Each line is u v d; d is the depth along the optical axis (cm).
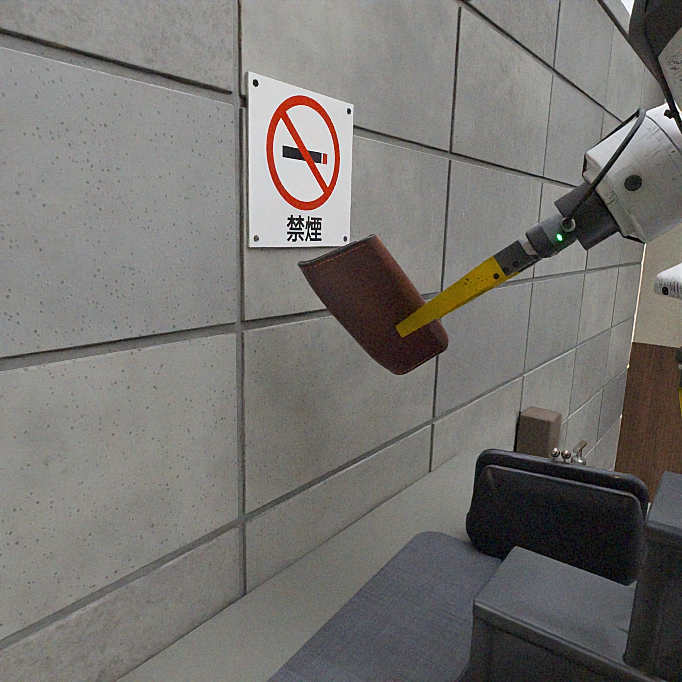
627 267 182.4
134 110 39.7
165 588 48.4
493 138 87.4
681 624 30.9
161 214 42.6
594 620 36.6
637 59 152.8
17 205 34.5
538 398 126.1
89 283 38.9
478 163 85.6
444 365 85.4
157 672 45.9
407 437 79.9
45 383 37.6
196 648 48.6
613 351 184.8
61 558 40.4
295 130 52.2
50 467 38.8
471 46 77.4
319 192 56.2
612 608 37.9
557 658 35.5
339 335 63.1
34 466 37.9
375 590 56.8
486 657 38.5
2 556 37.1
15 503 37.2
